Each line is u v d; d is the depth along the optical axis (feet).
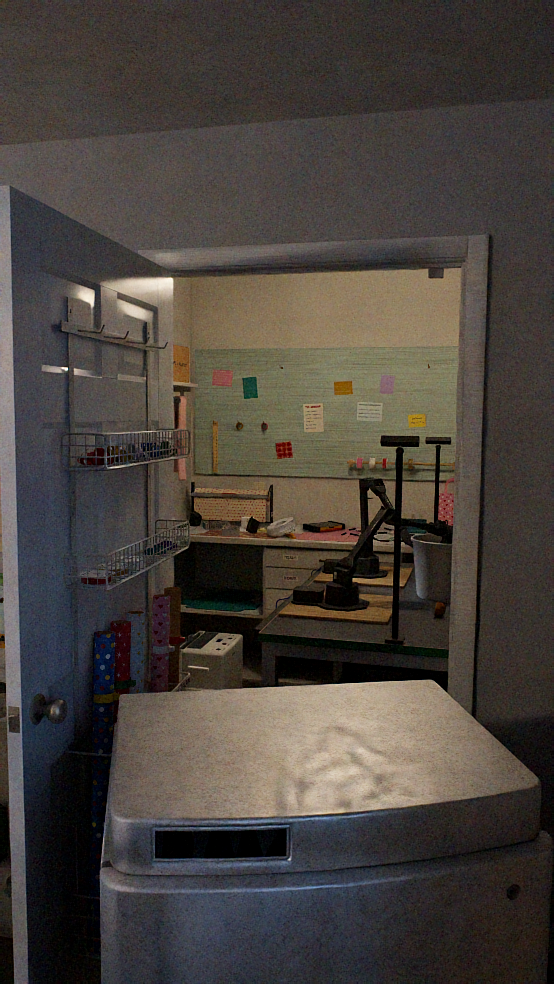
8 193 4.877
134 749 4.613
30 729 5.325
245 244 7.611
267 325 15.475
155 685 7.198
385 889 3.857
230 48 5.941
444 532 10.489
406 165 7.170
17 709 5.205
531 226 6.954
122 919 3.772
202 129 7.611
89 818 6.038
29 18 5.507
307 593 9.852
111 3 5.296
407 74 6.367
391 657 8.373
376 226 7.288
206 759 4.490
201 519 15.338
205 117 7.342
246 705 5.326
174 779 4.240
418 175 7.152
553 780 7.355
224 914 3.767
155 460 6.540
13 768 5.257
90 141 7.909
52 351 5.502
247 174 7.543
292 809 3.931
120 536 6.823
